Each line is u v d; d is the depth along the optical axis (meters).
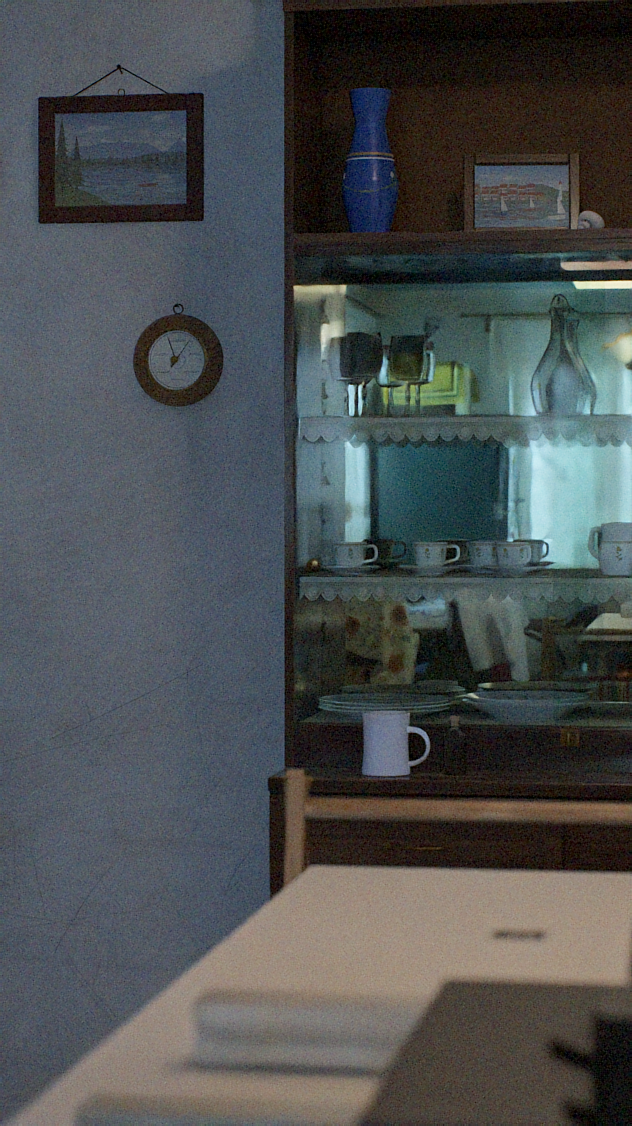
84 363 4.779
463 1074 1.313
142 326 4.759
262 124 4.713
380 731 4.243
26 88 4.786
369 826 4.212
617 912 2.121
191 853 4.765
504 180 4.498
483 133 4.620
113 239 4.764
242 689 4.742
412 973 1.845
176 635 4.761
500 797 4.181
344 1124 1.241
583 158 4.592
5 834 4.823
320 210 4.660
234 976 1.833
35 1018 4.821
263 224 4.717
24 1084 4.828
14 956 4.826
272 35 4.707
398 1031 1.519
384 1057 1.521
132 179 4.748
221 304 4.733
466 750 4.344
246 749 4.743
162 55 4.742
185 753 4.763
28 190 4.789
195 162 4.718
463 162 4.503
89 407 4.779
